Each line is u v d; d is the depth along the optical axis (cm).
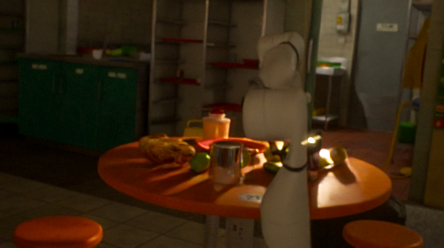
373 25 763.5
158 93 462.6
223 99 464.7
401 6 742.1
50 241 164.4
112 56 576.8
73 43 563.6
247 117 86.0
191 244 286.5
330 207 122.0
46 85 491.2
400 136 543.6
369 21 765.5
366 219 220.8
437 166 386.7
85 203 343.4
